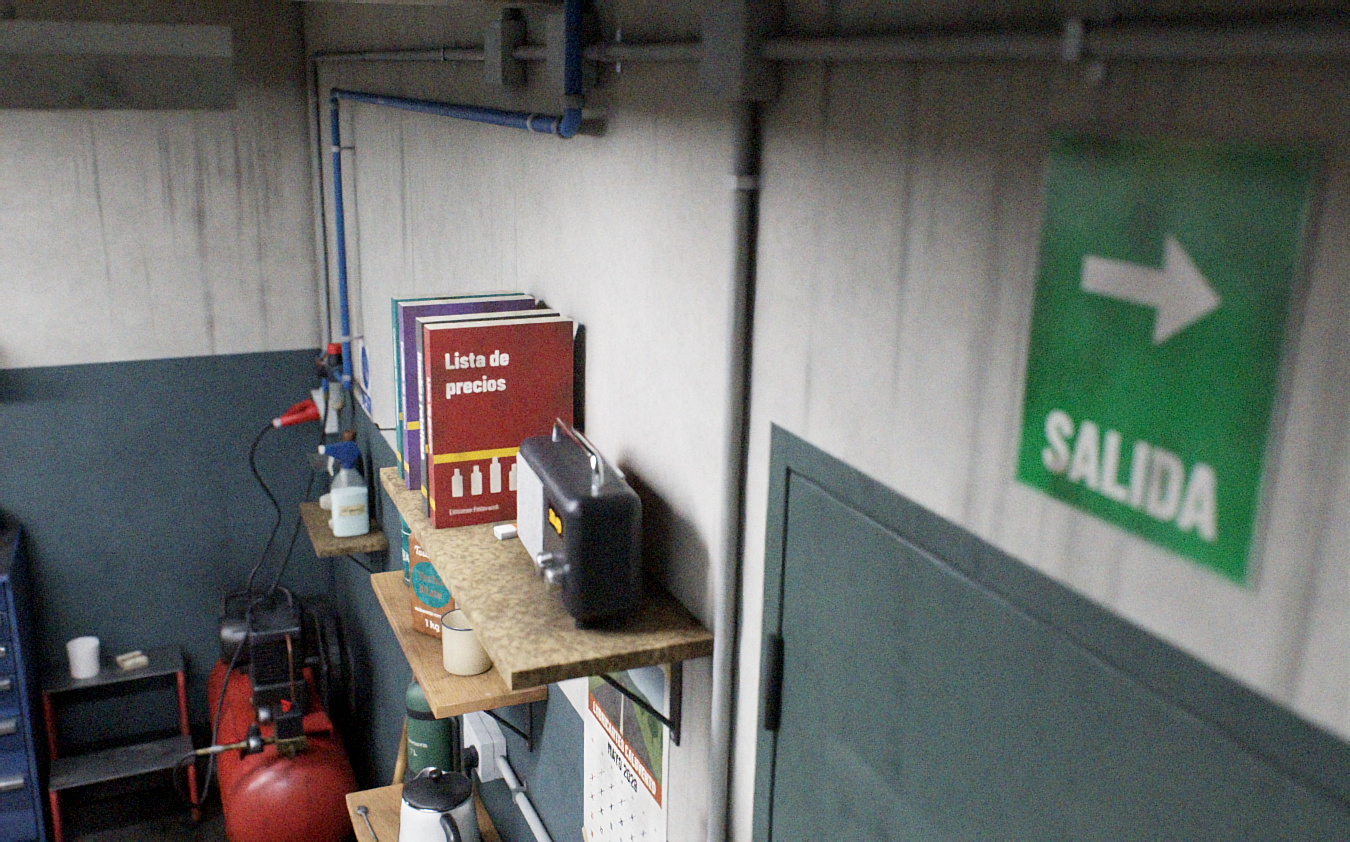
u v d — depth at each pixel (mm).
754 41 1075
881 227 966
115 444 3972
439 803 2074
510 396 1613
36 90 1131
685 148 1292
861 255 996
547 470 1392
